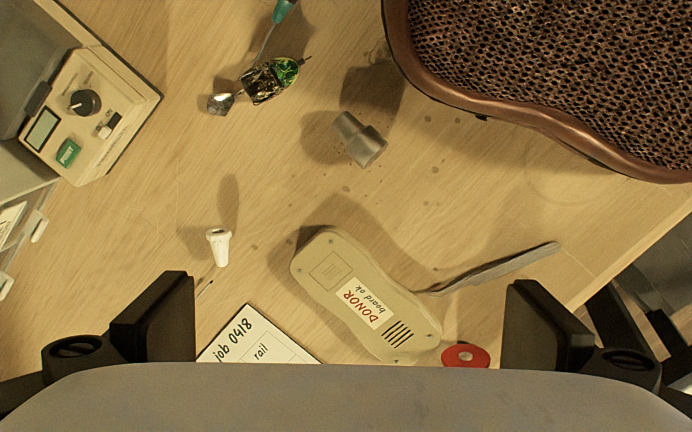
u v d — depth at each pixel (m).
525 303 0.137
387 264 0.501
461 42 0.345
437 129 0.453
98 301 0.573
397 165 0.469
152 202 0.523
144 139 0.503
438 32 0.344
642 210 0.446
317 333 0.539
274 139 0.481
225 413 0.070
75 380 0.082
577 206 0.454
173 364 0.088
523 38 0.335
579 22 0.328
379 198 0.482
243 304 0.543
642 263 1.117
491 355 0.513
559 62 0.337
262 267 0.525
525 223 0.466
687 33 0.318
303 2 0.439
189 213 0.520
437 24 0.345
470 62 0.347
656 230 0.449
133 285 0.558
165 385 0.079
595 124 0.353
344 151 0.473
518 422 0.070
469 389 0.080
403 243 0.492
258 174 0.494
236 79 0.469
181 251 0.535
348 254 0.486
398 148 0.464
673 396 0.106
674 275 1.113
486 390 0.080
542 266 0.476
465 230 0.478
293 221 0.504
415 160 0.465
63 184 0.534
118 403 0.074
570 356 0.115
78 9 0.473
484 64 0.345
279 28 0.449
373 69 0.447
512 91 0.351
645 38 0.324
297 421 0.068
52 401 0.075
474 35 0.342
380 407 0.072
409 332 0.501
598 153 0.371
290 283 0.526
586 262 0.468
